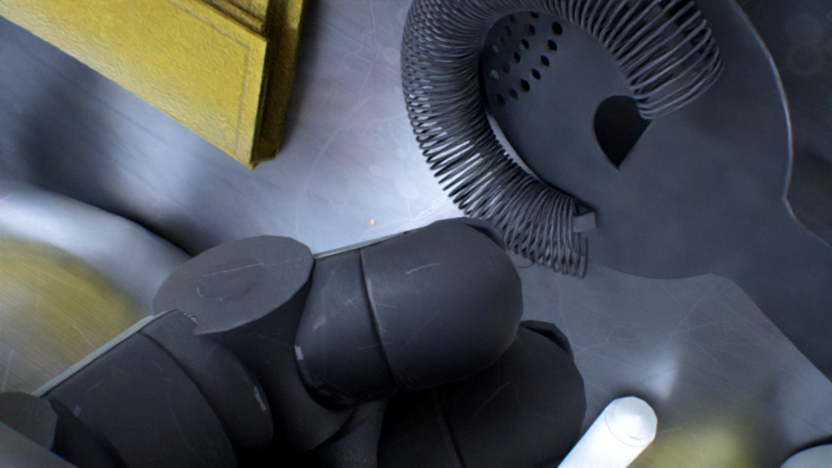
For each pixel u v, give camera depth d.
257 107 0.295
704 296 0.283
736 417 0.309
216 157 0.353
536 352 0.174
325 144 0.320
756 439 0.311
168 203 0.388
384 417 0.174
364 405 0.174
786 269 0.232
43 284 0.317
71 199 0.367
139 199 0.397
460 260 0.151
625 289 0.296
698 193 0.238
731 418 0.310
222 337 0.146
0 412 0.139
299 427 0.156
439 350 0.150
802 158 0.239
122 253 0.340
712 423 0.316
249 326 0.146
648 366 0.313
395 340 0.150
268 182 0.348
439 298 0.149
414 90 0.268
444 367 0.153
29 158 0.418
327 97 0.306
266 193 0.353
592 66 0.239
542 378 0.171
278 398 0.152
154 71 0.310
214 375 0.144
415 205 0.318
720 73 0.206
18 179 0.434
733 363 0.294
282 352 0.150
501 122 0.268
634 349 0.311
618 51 0.208
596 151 0.252
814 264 0.226
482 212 0.261
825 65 0.221
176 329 0.147
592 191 0.259
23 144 0.413
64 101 0.378
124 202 0.404
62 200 0.358
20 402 0.140
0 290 0.312
